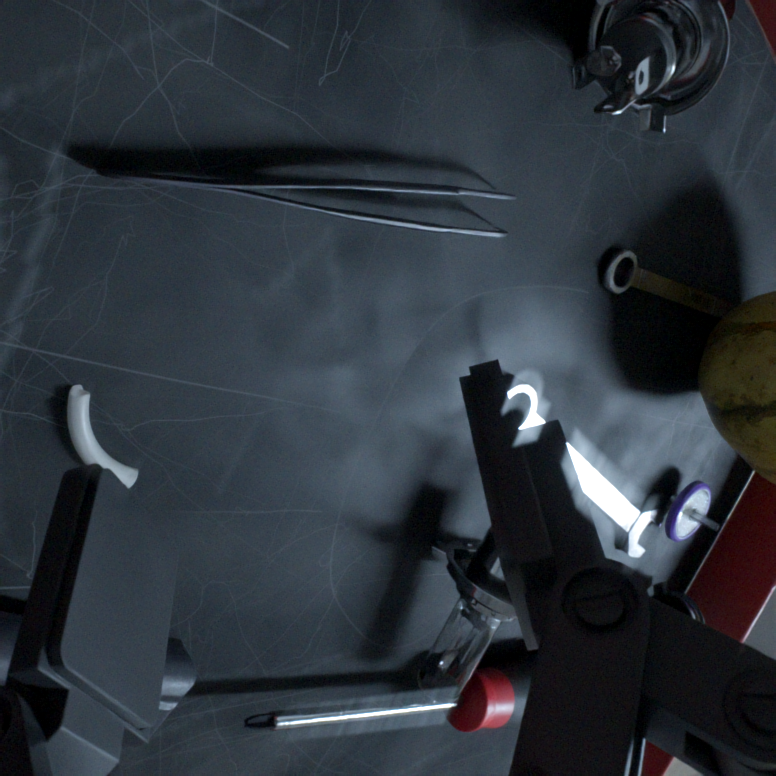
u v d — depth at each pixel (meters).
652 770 0.405
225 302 0.183
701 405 0.353
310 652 0.248
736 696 0.083
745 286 0.338
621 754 0.078
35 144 0.145
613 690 0.083
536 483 0.112
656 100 0.223
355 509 0.237
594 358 0.286
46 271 0.155
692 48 0.206
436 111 0.200
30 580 0.178
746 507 0.419
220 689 0.230
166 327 0.176
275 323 0.194
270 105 0.172
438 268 0.221
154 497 0.191
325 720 0.238
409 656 0.283
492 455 0.107
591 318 0.275
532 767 0.079
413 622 0.277
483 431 0.113
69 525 0.120
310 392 0.209
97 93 0.149
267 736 0.251
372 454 0.232
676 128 0.266
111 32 0.146
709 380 0.307
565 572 0.094
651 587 0.394
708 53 0.208
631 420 0.319
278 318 0.194
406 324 0.221
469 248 0.226
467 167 0.214
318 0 0.169
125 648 0.122
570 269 0.258
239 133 0.170
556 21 0.214
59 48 0.141
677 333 0.316
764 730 0.079
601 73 0.208
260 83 0.168
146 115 0.156
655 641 0.091
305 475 0.219
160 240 0.168
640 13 0.199
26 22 0.136
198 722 0.229
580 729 0.081
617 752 0.078
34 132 0.144
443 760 0.328
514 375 0.260
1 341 0.155
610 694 0.083
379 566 0.254
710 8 0.201
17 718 0.100
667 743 0.093
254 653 0.233
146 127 0.157
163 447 0.187
